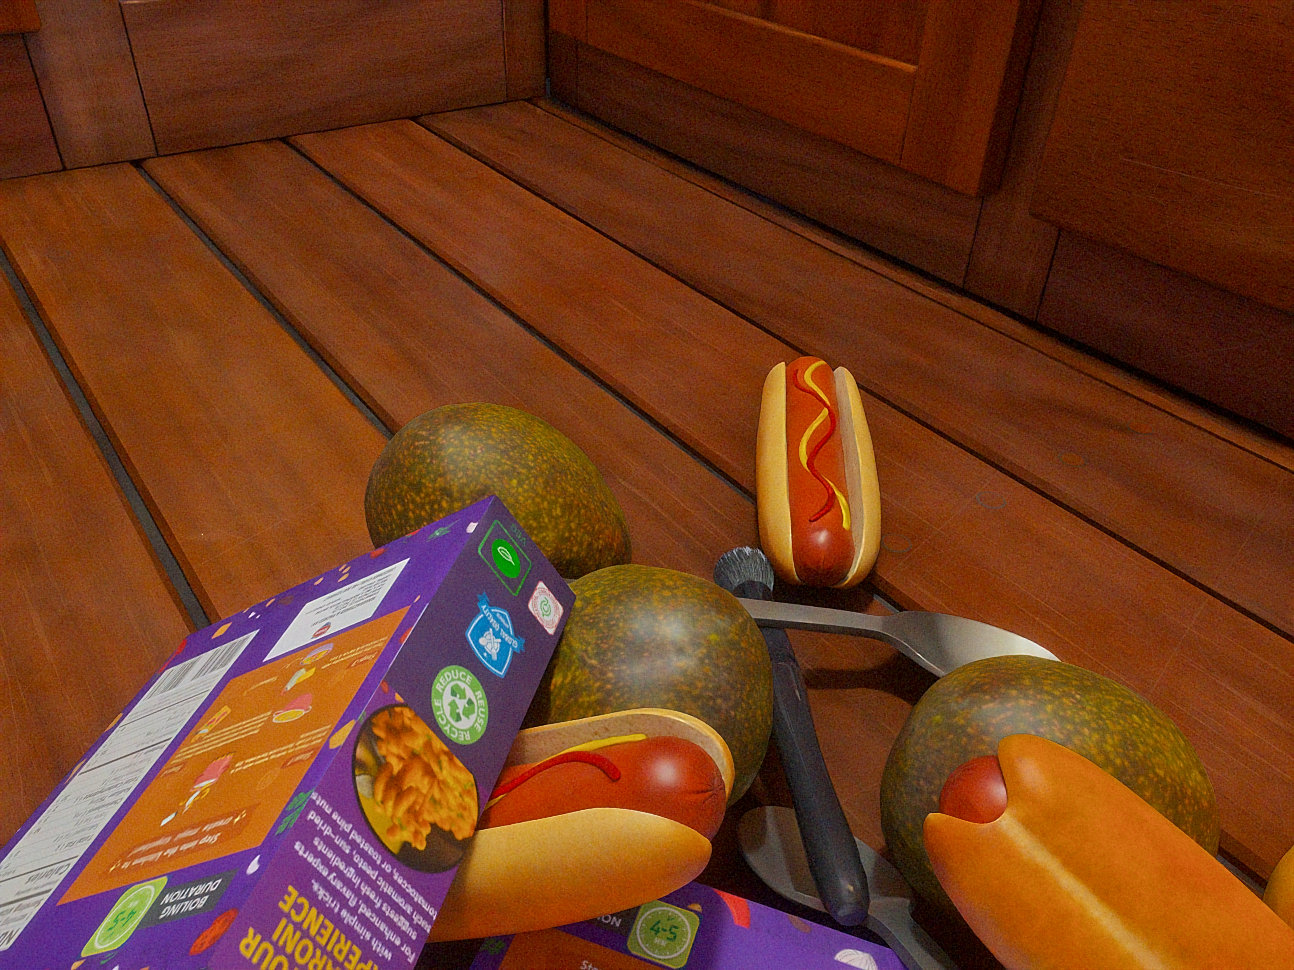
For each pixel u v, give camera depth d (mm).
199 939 171
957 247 613
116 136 744
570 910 212
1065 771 218
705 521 431
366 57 817
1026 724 245
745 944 241
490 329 564
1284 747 342
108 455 469
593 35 807
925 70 567
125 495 440
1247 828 316
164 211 684
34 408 487
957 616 374
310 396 502
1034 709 247
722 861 301
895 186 637
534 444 346
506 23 870
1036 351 560
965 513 440
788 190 714
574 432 484
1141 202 493
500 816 227
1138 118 482
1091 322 558
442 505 331
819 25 625
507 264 633
